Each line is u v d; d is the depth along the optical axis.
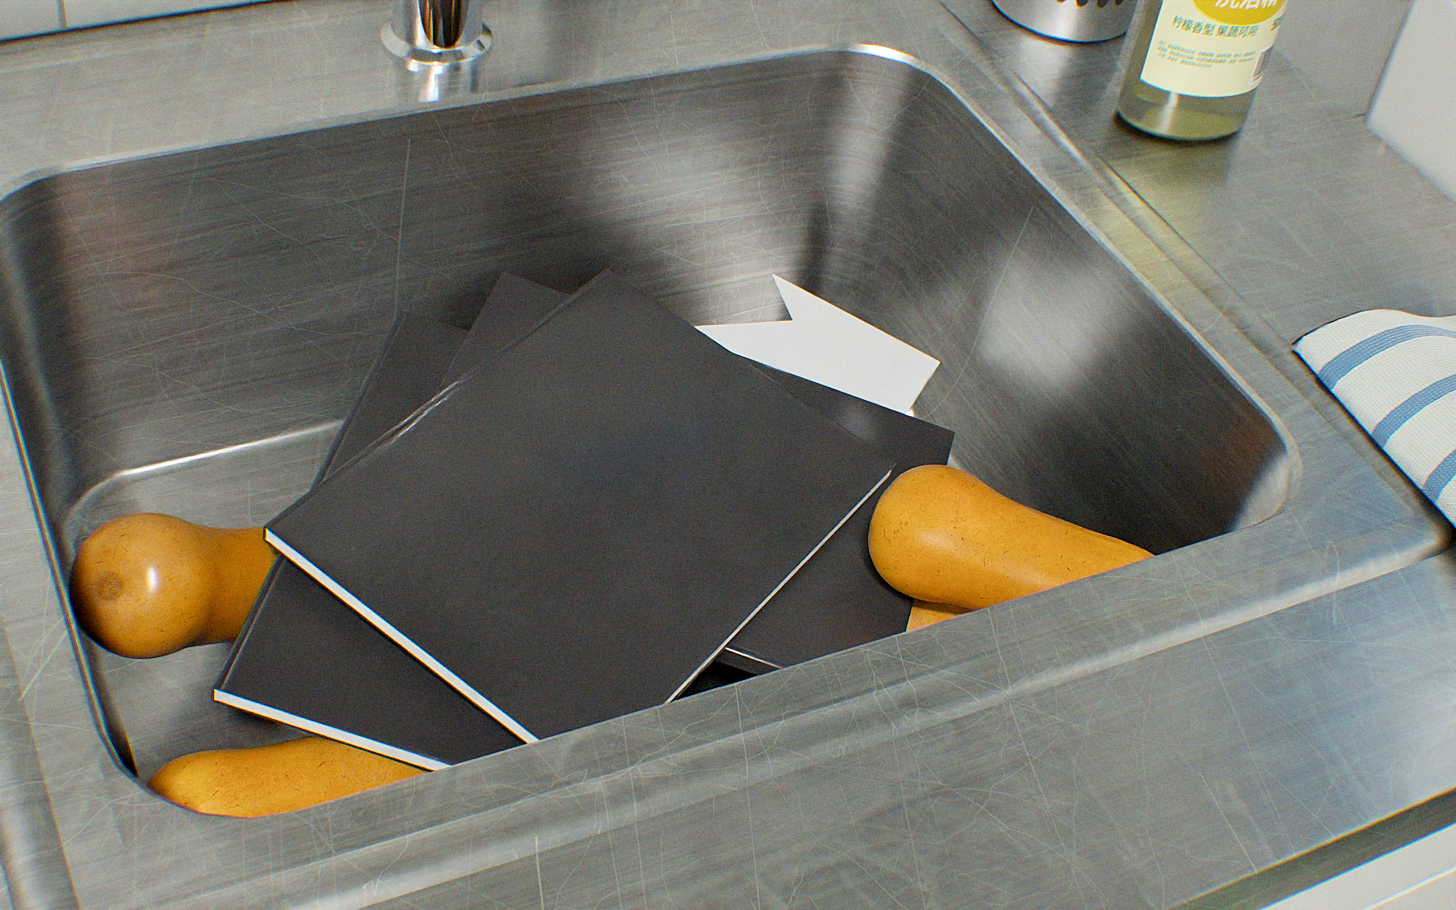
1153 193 0.850
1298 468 0.715
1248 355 0.763
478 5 0.844
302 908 0.516
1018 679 0.613
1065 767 0.592
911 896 0.548
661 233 0.933
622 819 0.555
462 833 0.541
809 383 0.874
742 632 0.766
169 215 0.799
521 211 0.886
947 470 0.778
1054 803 0.581
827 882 0.549
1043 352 0.866
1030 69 0.920
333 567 0.728
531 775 0.562
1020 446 0.895
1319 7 1.237
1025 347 0.878
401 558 0.739
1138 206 0.832
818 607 0.784
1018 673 0.614
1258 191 0.863
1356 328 0.759
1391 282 0.822
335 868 0.526
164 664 0.792
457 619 0.726
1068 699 0.614
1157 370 0.794
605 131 0.879
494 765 0.563
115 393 0.842
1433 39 0.901
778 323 0.911
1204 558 0.669
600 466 0.797
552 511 0.774
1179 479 0.793
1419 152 0.927
